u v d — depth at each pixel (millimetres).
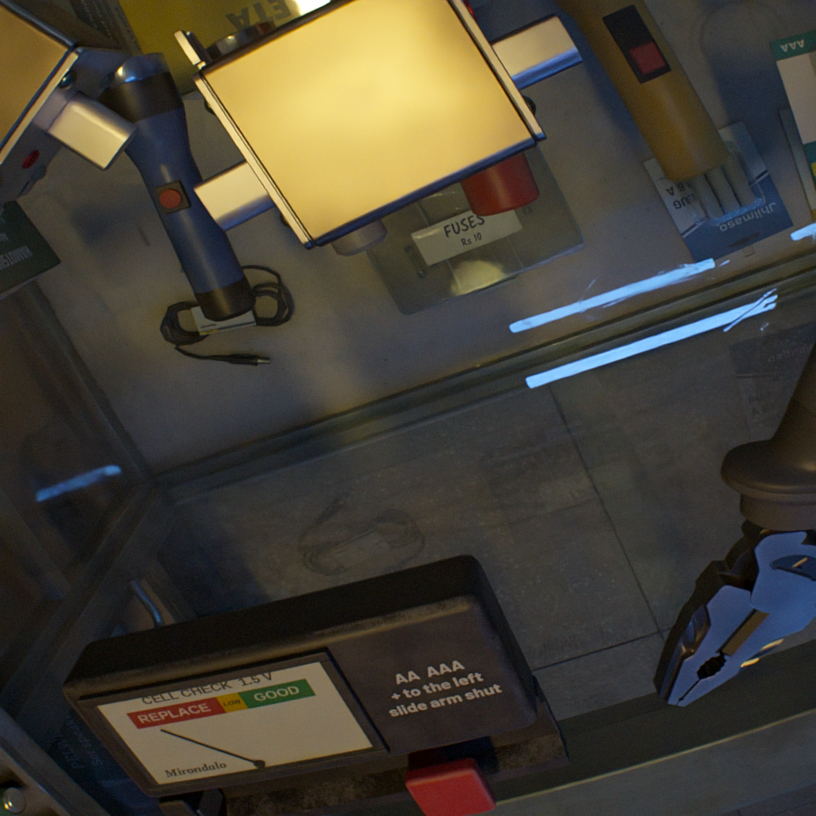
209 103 166
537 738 243
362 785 247
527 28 173
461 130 167
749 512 210
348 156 169
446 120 166
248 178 183
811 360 197
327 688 212
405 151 168
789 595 218
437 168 169
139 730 218
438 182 170
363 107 166
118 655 223
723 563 224
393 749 219
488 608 209
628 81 405
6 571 561
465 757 223
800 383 200
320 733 217
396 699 213
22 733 247
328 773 249
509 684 212
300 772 223
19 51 161
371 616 208
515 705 214
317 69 163
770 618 221
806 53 430
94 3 549
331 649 208
